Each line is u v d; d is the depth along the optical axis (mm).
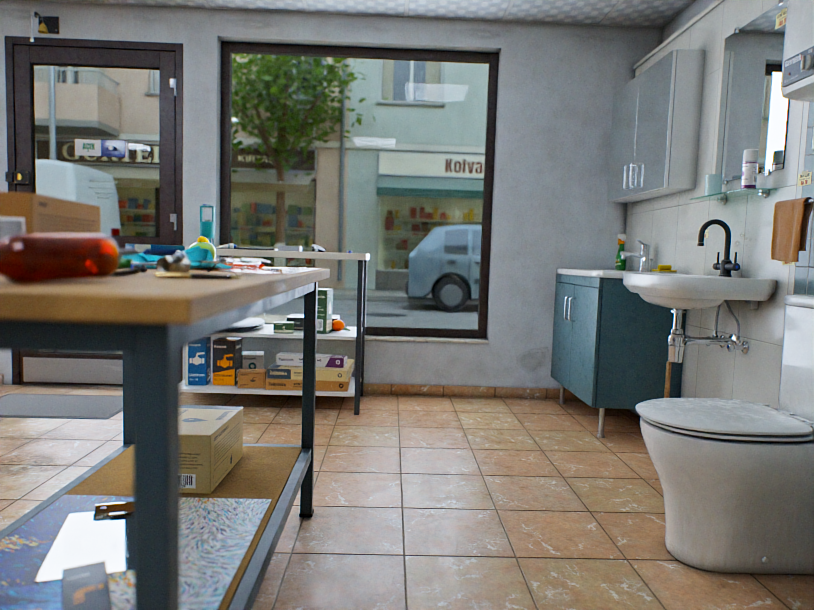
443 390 3827
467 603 1534
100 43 3604
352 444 2793
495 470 2510
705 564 1733
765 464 1635
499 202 3747
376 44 3684
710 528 1715
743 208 2506
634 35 3683
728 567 1721
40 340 657
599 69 3695
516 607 1523
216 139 3677
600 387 2981
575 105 3709
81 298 615
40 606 1061
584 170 3744
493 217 3778
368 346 3801
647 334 2965
